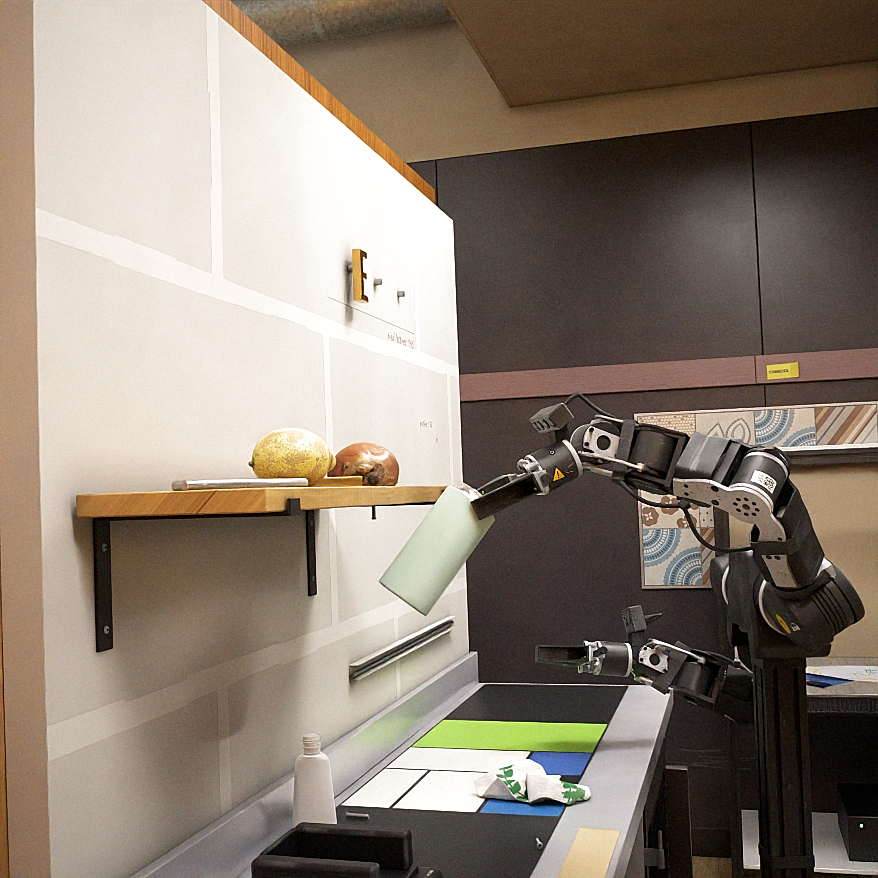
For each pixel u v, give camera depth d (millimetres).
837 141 3641
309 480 1211
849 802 3095
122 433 1068
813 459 2924
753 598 1486
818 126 3660
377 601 1789
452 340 2350
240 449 1322
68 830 950
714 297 3742
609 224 3854
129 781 1049
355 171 1783
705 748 3703
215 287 1277
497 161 3979
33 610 935
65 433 977
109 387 1050
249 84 1395
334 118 1697
